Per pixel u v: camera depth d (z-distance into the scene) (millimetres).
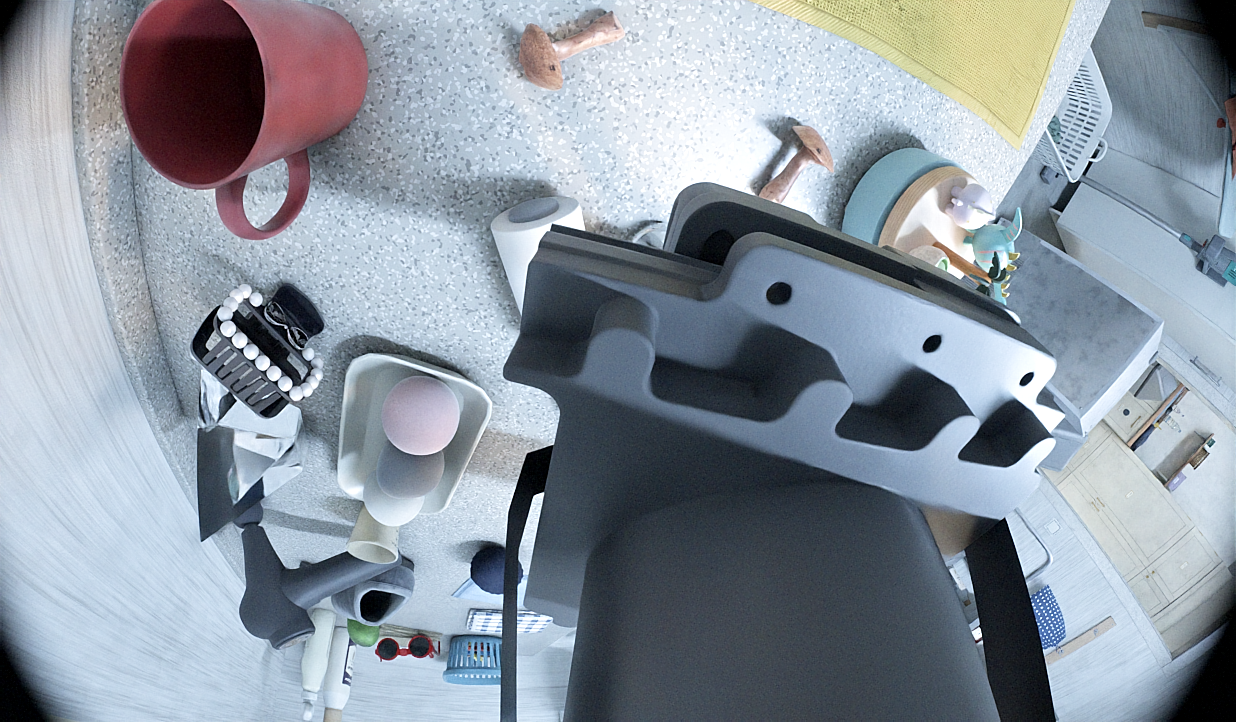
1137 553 1635
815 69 204
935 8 175
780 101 216
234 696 394
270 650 590
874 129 231
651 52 193
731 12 181
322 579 358
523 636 831
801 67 203
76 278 143
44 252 111
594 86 201
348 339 276
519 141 215
